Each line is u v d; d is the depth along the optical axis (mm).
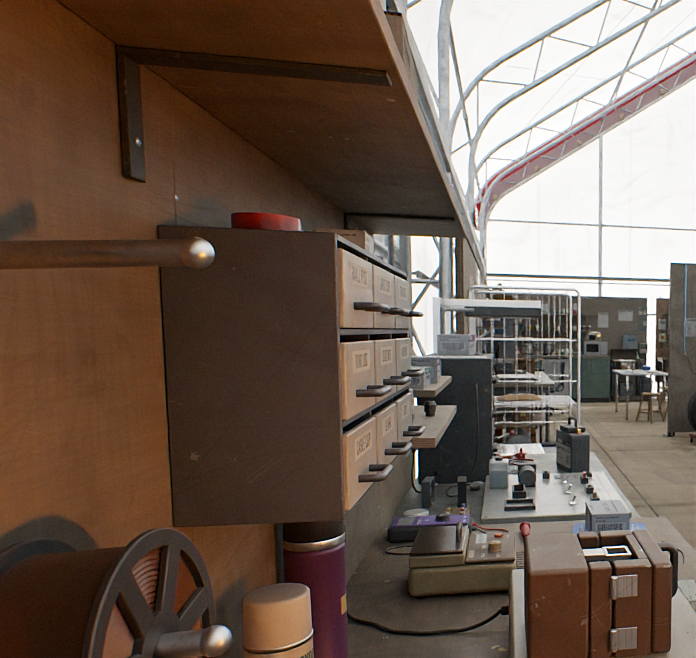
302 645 716
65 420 473
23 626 364
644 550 868
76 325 485
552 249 13910
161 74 597
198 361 614
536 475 2369
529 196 13714
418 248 5557
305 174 978
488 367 2379
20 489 428
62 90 472
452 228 1479
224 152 744
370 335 939
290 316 627
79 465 488
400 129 751
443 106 4474
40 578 386
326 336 636
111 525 527
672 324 9019
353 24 493
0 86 414
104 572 392
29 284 438
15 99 426
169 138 622
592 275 14138
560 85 10671
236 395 624
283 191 942
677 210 14405
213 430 622
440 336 2600
